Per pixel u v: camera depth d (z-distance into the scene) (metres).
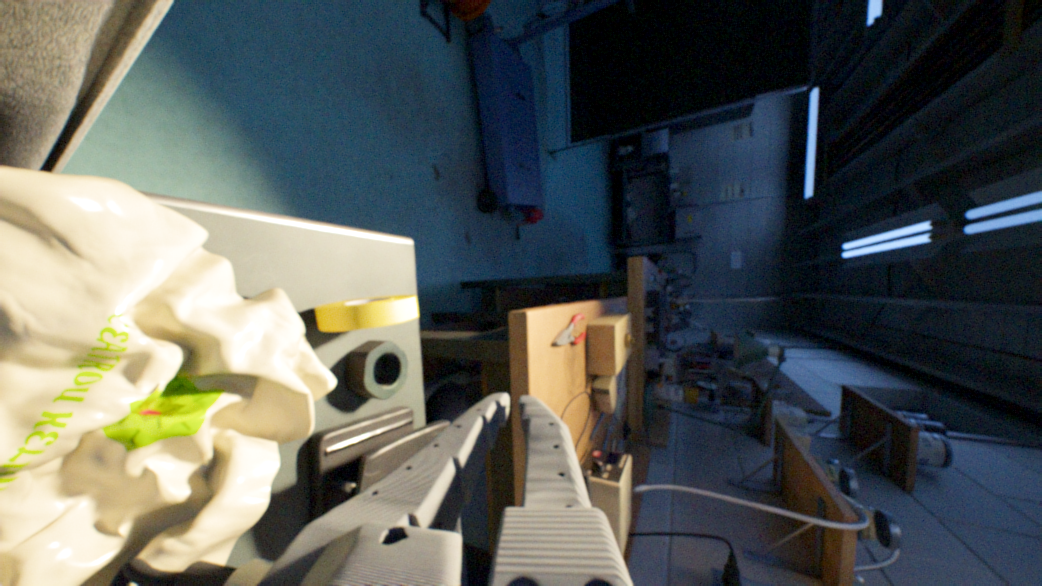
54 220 0.155
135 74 0.699
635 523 0.846
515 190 1.873
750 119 4.544
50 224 0.154
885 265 2.871
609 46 2.494
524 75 1.950
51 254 0.155
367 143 1.209
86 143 0.644
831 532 0.643
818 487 0.708
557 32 2.927
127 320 0.176
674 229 4.738
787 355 2.861
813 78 1.972
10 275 0.142
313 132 1.034
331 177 1.089
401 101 1.349
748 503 0.642
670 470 1.123
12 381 0.148
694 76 2.260
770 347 1.174
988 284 1.896
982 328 1.927
